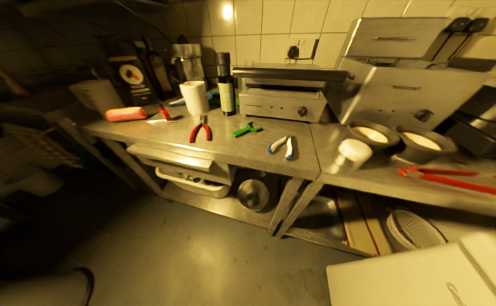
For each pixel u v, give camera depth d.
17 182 1.035
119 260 0.843
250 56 0.736
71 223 1.024
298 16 0.576
